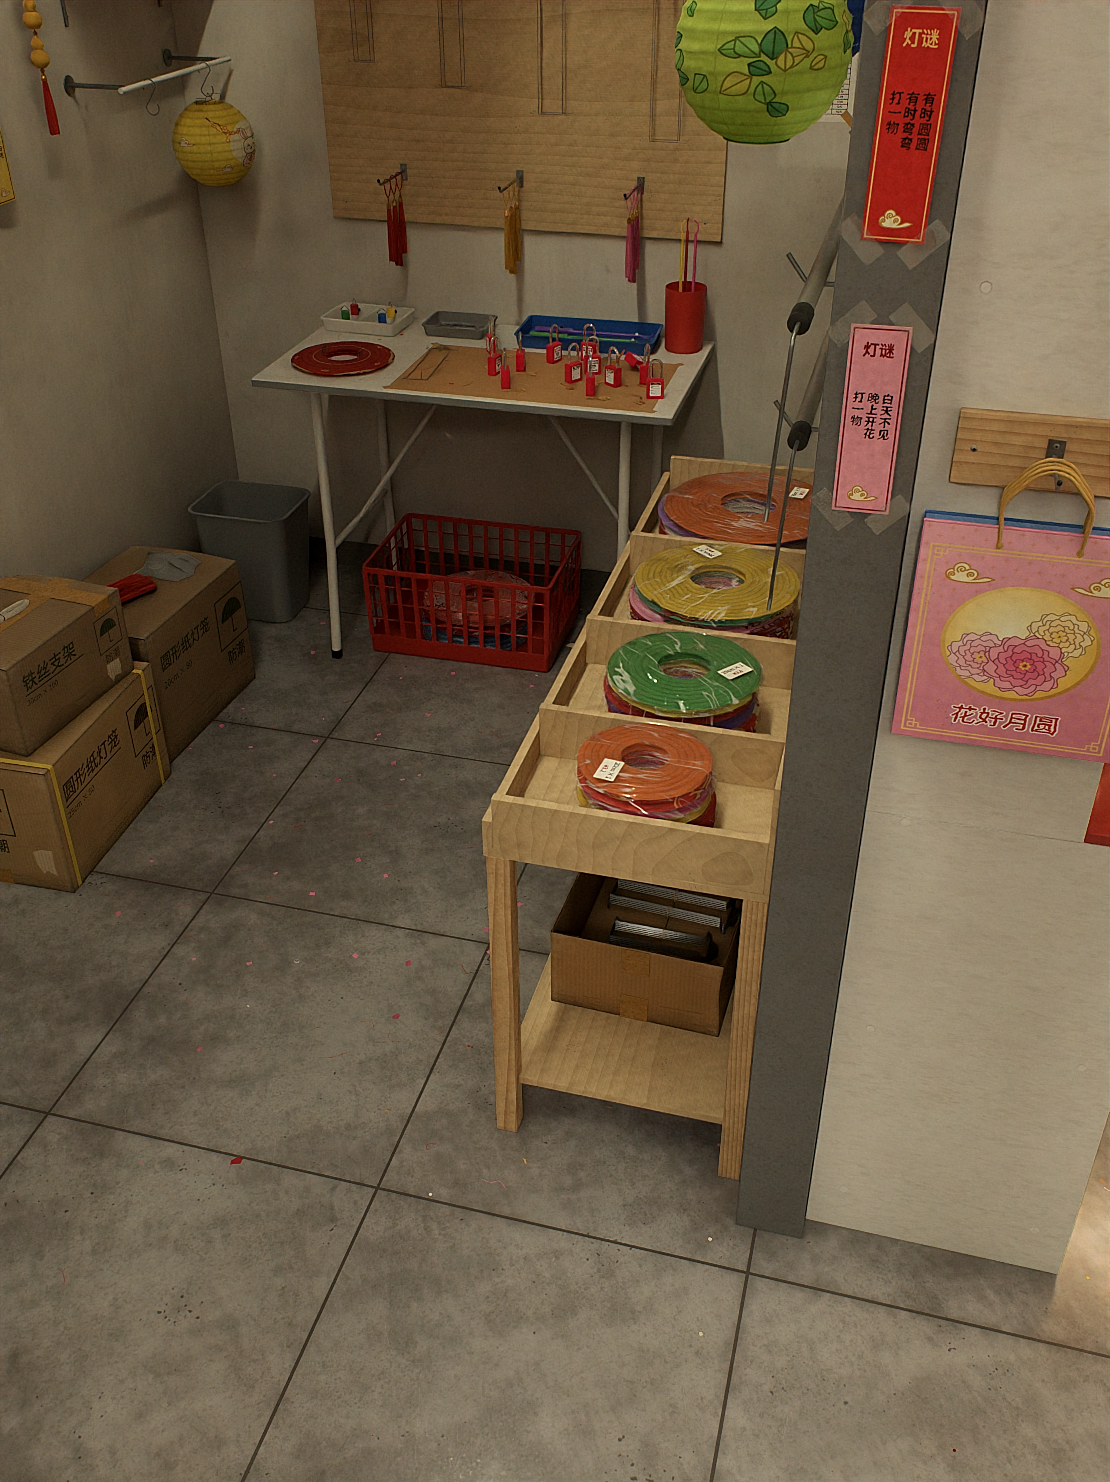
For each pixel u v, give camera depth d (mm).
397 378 3211
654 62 3133
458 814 3060
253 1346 1992
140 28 3249
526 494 3817
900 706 1571
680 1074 2269
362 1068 2435
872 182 1300
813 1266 2099
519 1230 2154
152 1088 2399
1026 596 1461
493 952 2101
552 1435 1881
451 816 3054
